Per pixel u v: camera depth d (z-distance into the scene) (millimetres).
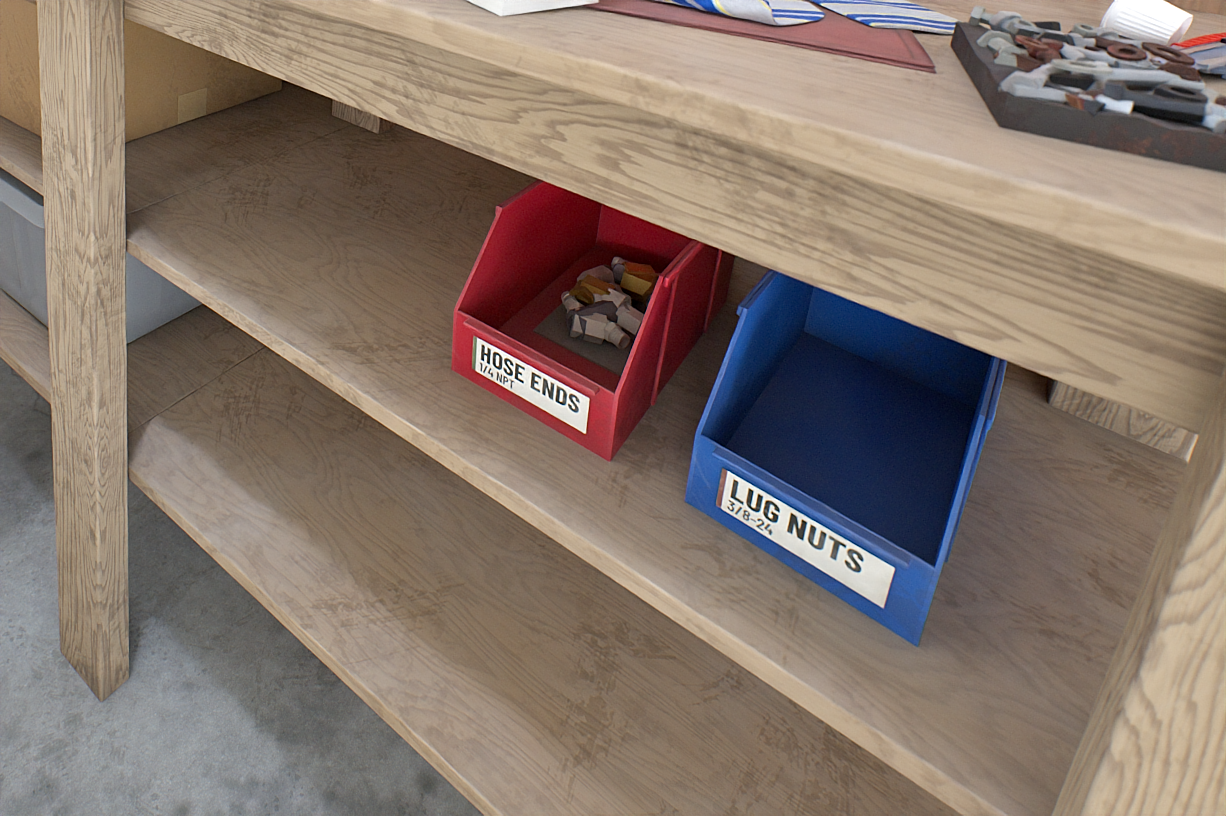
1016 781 409
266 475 888
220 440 930
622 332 692
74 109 761
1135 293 332
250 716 927
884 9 530
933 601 501
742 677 720
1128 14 511
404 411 619
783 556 517
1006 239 356
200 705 934
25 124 1031
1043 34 394
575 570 808
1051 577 524
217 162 992
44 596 1041
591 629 751
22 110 1028
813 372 695
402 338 701
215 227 849
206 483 872
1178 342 326
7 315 1110
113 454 859
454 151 1077
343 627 735
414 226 883
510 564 809
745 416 636
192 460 900
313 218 882
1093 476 611
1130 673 327
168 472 882
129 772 866
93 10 726
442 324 724
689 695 702
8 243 1112
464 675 703
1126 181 300
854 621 484
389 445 943
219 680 961
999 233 357
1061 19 569
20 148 987
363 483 888
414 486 890
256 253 809
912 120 345
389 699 680
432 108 544
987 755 419
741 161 422
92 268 787
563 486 562
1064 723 437
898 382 691
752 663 463
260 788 862
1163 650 313
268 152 1030
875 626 482
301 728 919
